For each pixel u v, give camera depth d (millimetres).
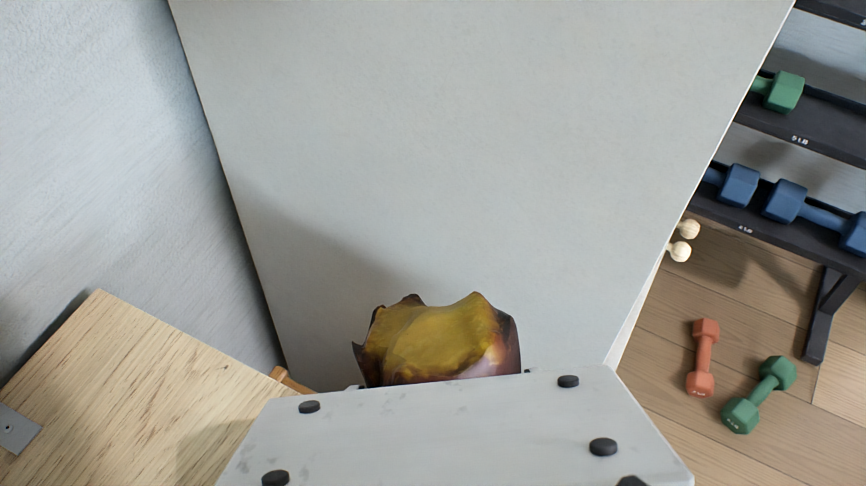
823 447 1486
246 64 542
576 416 176
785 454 1474
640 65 379
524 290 598
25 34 452
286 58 514
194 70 581
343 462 163
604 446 154
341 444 173
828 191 1658
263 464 166
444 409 188
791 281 1717
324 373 1002
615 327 576
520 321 639
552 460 154
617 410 177
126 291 656
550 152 460
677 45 360
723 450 1472
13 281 528
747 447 1478
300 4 465
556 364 668
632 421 170
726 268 1729
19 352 564
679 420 1504
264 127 596
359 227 648
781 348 1613
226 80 571
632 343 1601
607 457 153
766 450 1476
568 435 165
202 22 528
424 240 612
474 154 496
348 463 162
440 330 271
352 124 536
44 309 569
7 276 521
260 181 670
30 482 500
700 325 1584
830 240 1418
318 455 168
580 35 382
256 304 915
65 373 546
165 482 504
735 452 1471
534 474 148
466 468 154
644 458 151
